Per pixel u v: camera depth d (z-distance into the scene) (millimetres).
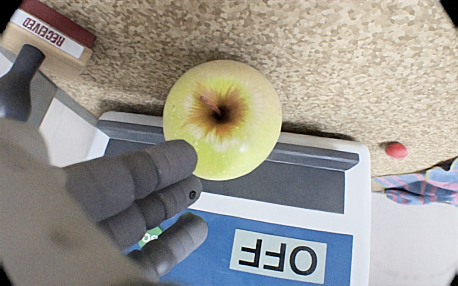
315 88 155
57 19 120
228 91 116
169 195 84
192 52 143
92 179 52
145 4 112
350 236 168
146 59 156
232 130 110
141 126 191
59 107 537
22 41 111
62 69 136
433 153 209
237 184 189
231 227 178
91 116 281
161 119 221
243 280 164
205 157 112
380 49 112
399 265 375
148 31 131
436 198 269
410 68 118
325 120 193
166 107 126
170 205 84
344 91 152
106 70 176
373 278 373
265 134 112
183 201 88
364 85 142
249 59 140
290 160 187
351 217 174
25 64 112
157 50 146
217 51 138
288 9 103
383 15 93
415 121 166
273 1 100
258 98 111
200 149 110
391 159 243
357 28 104
